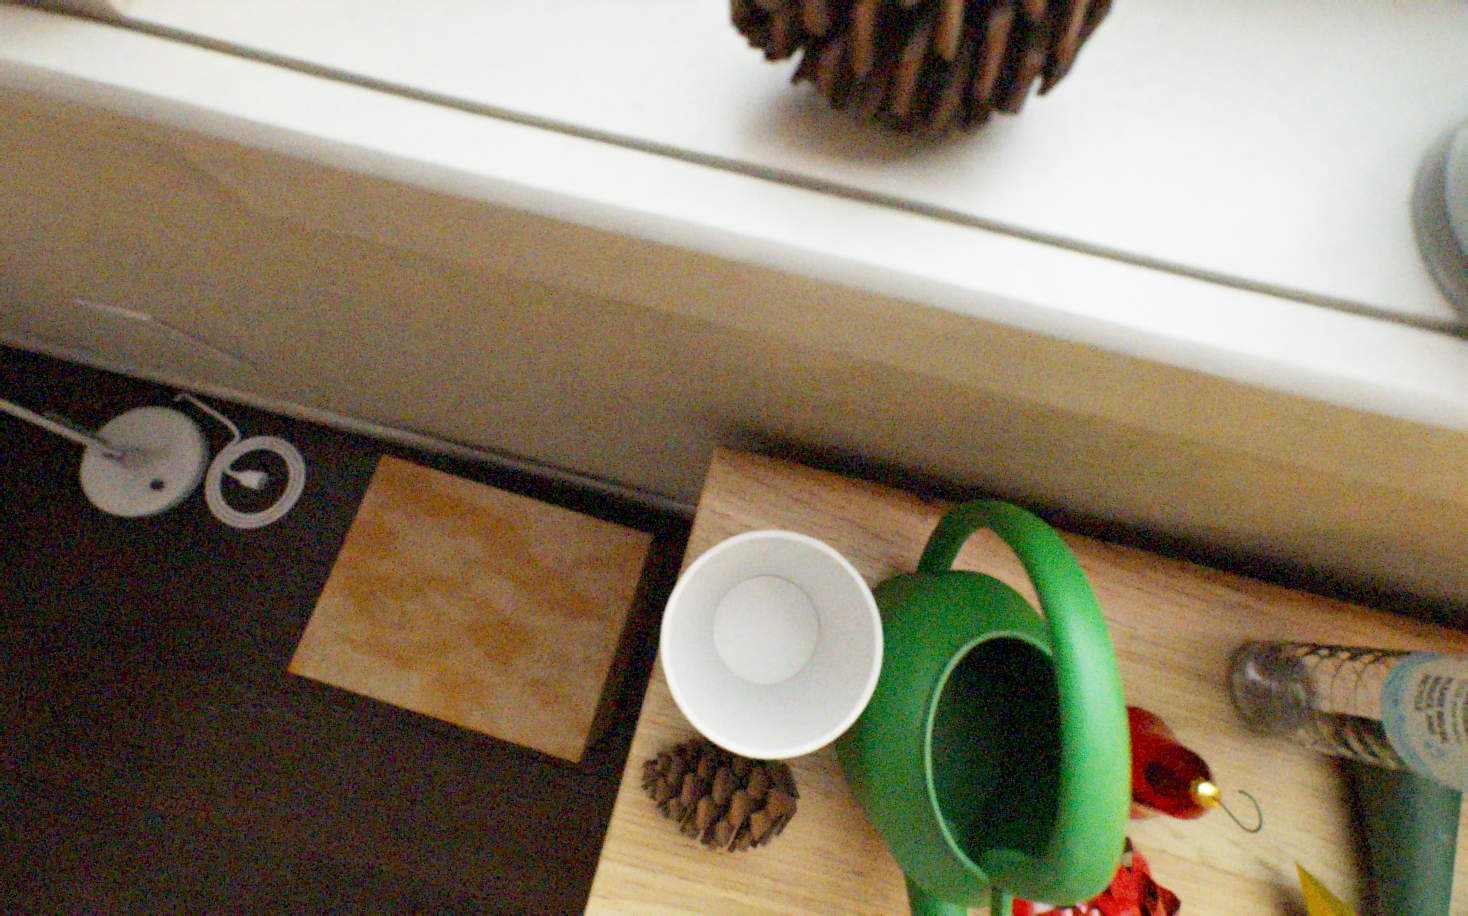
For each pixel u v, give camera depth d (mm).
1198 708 355
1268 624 366
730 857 336
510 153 155
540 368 387
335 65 160
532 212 157
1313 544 335
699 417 404
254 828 842
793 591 358
